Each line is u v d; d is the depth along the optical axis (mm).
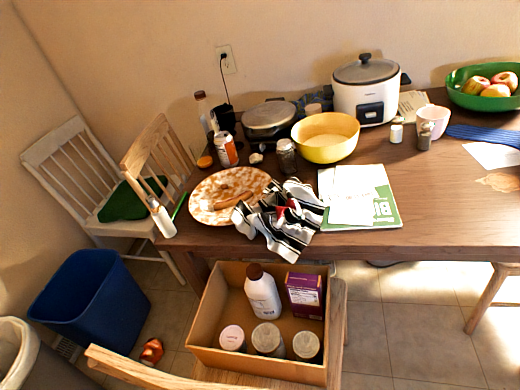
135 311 1429
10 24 1286
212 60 1296
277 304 866
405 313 1263
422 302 1281
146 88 1446
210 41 1244
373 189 797
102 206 1585
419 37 1094
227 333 817
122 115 1579
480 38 1062
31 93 1360
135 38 1294
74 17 1283
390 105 986
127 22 1255
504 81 953
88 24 1291
